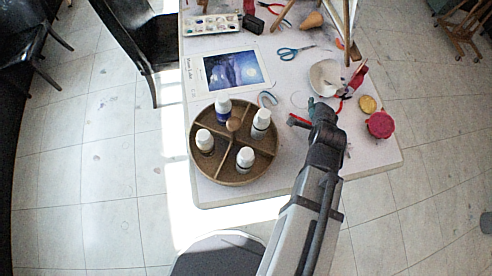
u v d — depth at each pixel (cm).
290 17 86.7
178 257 98.5
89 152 137.2
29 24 113.1
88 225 121.7
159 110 150.0
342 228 131.1
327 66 76.2
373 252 126.4
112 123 145.0
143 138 142.8
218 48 78.2
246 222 129.9
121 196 129.6
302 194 35.5
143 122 146.5
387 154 68.6
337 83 75.5
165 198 131.4
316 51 80.9
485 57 214.9
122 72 159.3
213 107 65.8
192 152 62.7
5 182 117.3
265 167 62.5
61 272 109.2
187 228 126.6
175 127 146.6
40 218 118.9
